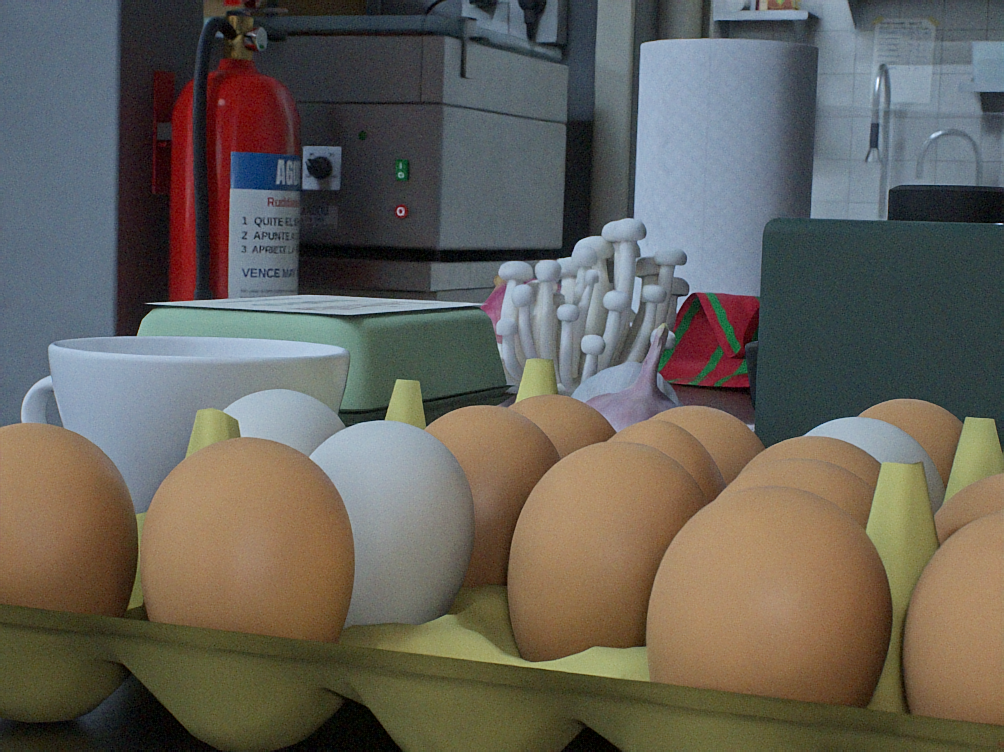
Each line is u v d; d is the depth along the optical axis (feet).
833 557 1.091
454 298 7.978
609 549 1.306
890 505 1.189
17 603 1.268
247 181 7.111
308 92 7.944
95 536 1.284
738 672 1.085
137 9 7.237
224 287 7.130
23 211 7.328
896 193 2.473
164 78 7.410
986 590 1.038
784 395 2.391
